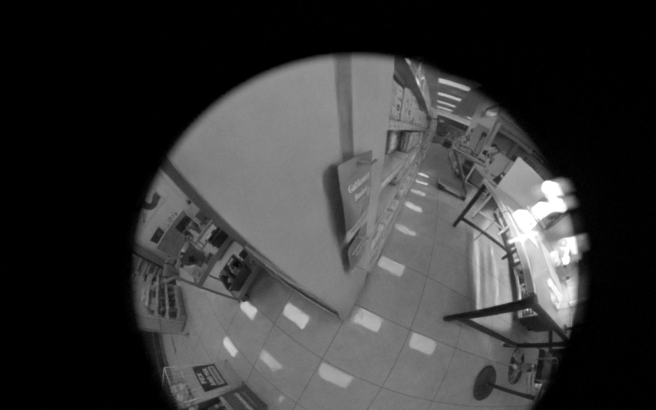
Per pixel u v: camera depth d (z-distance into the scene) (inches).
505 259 50.25
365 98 2.46
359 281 29.21
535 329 23.52
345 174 4.56
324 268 8.86
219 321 39.04
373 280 46.81
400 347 36.84
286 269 5.11
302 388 30.93
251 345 36.21
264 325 39.93
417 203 66.75
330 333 39.47
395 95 6.65
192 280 48.80
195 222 70.87
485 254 51.52
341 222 7.99
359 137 4.34
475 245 53.99
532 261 10.65
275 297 44.60
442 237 55.44
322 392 30.68
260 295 44.90
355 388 31.48
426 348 35.91
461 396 25.30
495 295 41.37
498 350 30.20
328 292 11.99
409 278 46.77
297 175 3.18
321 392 30.66
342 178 4.56
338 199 6.25
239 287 38.15
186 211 54.76
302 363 34.92
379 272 48.05
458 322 38.52
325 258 8.32
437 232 56.76
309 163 3.25
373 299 43.95
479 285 44.17
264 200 2.69
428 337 37.47
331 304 14.94
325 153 3.51
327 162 3.92
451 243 53.97
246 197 2.14
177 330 28.78
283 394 29.18
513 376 20.88
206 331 35.98
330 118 2.41
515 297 37.75
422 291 44.49
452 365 31.89
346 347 37.53
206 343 33.32
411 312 41.54
